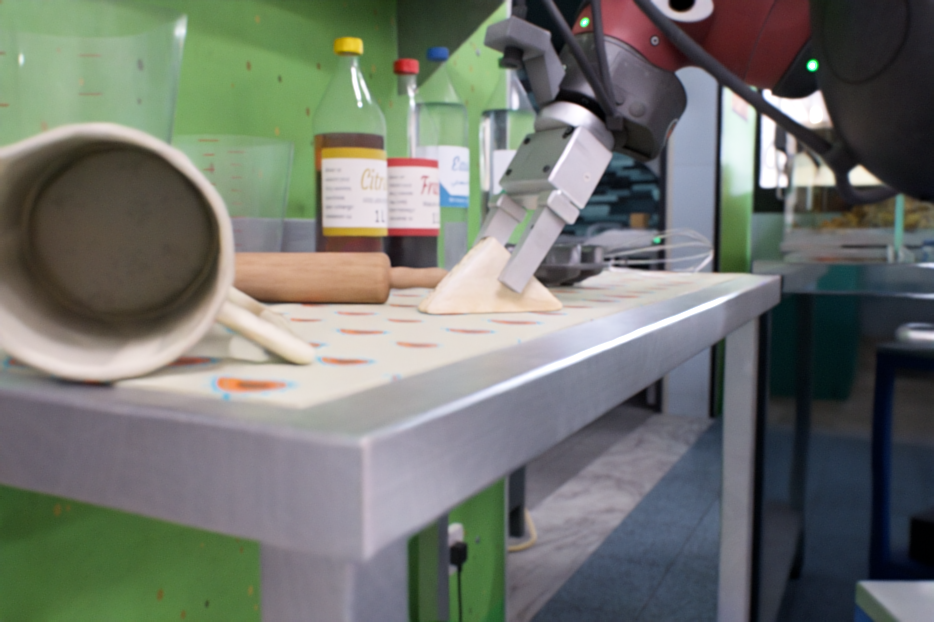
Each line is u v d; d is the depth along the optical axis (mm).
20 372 339
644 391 4782
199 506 266
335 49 956
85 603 844
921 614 495
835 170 354
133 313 488
